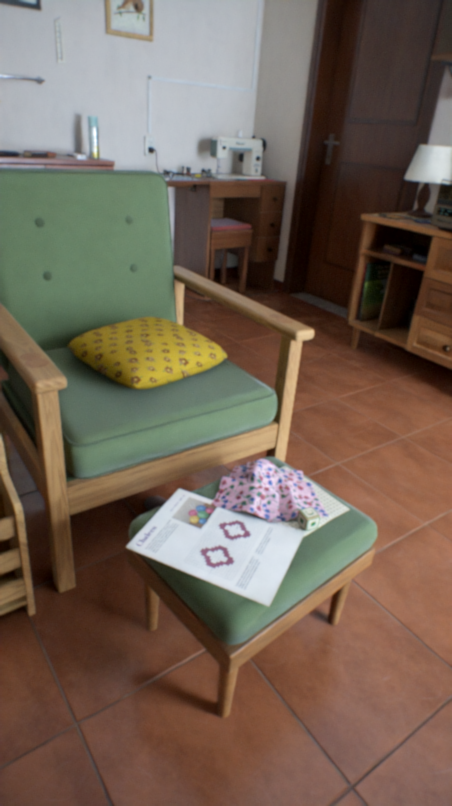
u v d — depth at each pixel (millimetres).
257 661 1170
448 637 1262
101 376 1431
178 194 3578
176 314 1829
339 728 1050
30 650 1156
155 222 1691
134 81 3159
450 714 1091
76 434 1168
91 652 1162
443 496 1766
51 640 1182
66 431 1184
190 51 3275
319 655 1194
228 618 885
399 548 1525
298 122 3400
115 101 3144
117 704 1063
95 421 1217
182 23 3178
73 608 1262
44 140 3011
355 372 2645
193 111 3449
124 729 1020
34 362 1070
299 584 970
